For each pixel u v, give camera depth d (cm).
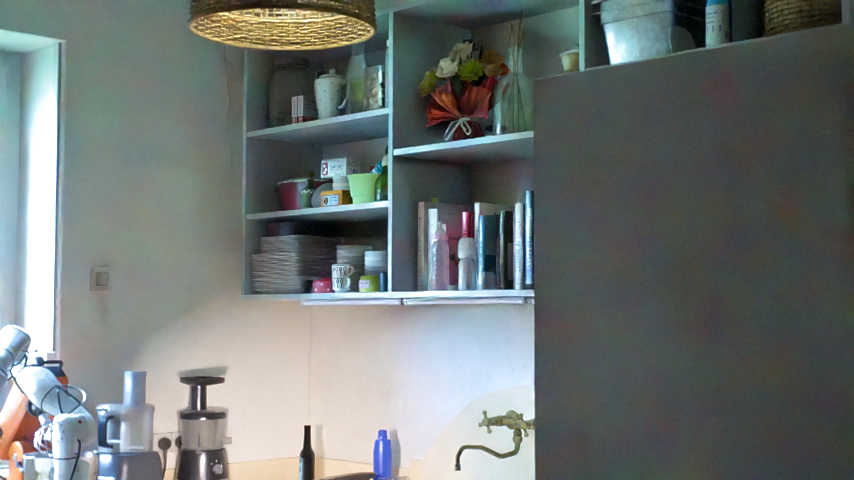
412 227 397.5
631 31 332.8
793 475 112.7
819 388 111.3
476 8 391.0
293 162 463.3
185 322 437.2
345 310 460.6
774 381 114.5
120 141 422.5
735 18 308.8
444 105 387.9
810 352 112.1
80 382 408.4
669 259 123.4
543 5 387.1
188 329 438.0
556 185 134.2
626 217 127.4
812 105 113.1
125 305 421.1
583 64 339.4
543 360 134.4
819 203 112.1
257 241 450.4
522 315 398.8
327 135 444.2
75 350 407.7
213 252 446.6
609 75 129.8
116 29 423.3
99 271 413.5
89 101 415.1
